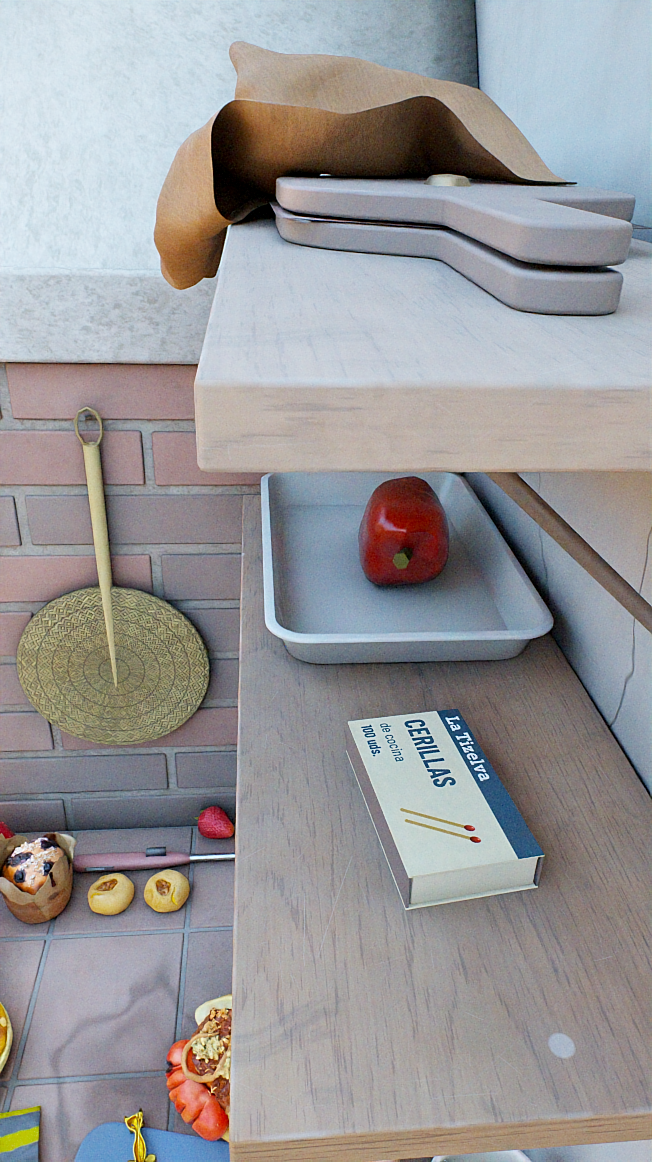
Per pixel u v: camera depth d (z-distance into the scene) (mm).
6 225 699
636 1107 293
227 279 268
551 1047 312
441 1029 317
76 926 869
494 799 400
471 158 432
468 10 761
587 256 221
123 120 719
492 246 252
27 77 716
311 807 420
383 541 596
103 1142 682
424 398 163
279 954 344
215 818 966
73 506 802
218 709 930
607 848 402
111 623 850
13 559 823
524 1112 290
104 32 727
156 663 878
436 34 756
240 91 500
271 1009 322
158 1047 757
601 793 436
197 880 928
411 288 264
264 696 503
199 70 731
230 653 900
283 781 437
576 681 528
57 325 712
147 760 955
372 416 164
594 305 227
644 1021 322
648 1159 451
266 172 439
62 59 721
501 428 167
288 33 743
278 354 176
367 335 197
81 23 726
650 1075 303
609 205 344
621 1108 293
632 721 463
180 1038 767
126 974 821
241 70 503
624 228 220
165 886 895
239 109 398
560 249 220
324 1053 307
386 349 184
